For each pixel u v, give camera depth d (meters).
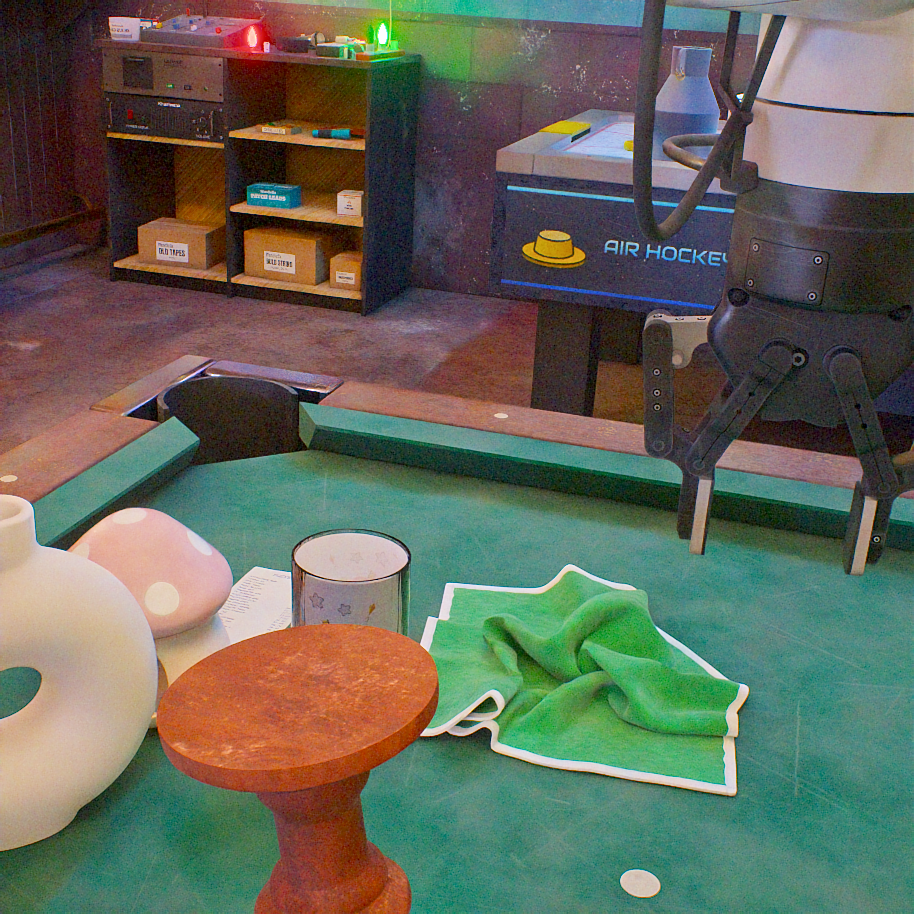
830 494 1.116
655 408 0.519
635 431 1.238
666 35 4.350
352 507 1.130
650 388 0.517
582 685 0.824
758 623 0.967
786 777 0.782
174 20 4.575
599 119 3.792
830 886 0.690
